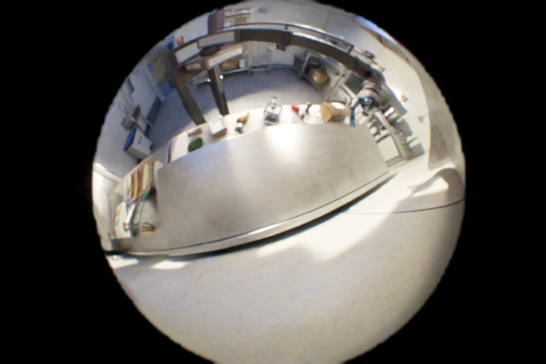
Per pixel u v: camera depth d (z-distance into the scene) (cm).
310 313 6.7
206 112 151.5
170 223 31.0
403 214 15.0
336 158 47.7
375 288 5.8
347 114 60.9
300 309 7.8
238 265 24.7
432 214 6.5
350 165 48.5
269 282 15.2
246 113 53.8
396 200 23.6
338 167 46.9
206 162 38.7
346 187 45.5
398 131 97.9
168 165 35.3
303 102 186.0
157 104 125.0
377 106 19.3
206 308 7.9
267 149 43.4
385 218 19.2
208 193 36.6
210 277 18.5
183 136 50.2
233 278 18.0
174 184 34.5
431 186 12.1
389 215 19.1
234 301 10.6
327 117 61.5
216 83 64.9
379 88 17.6
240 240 34.8
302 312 7.2
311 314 6.5
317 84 185.9
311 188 42.8
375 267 8.9
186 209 33.8
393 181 47.2
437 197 7.3
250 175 40.3
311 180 43.4
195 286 13.8
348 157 49.3
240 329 5.0
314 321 5.4
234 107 160.6
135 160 91.5
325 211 41.4
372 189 59.0
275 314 7.6
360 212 32.2
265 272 19.1
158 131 128.9
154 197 38.6
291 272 16.9
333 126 52.3
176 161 36.4
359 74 19.9
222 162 39.7
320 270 14.6
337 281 10.5
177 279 15.1
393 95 79.1
